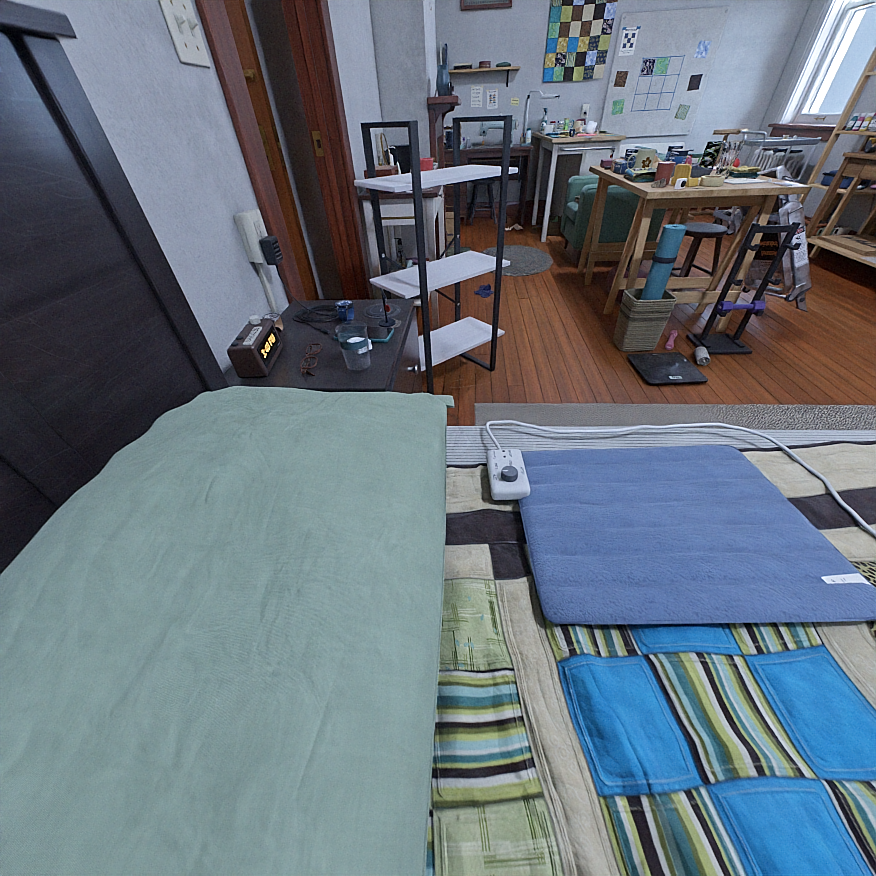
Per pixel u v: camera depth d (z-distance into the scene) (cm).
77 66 57.3
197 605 29.0
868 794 31.1
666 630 40.6
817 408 166.7
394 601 30.0
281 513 33.3
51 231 46.1
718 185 184.1
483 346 224.1
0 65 40.9
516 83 416.5
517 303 272.2
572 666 38.0
